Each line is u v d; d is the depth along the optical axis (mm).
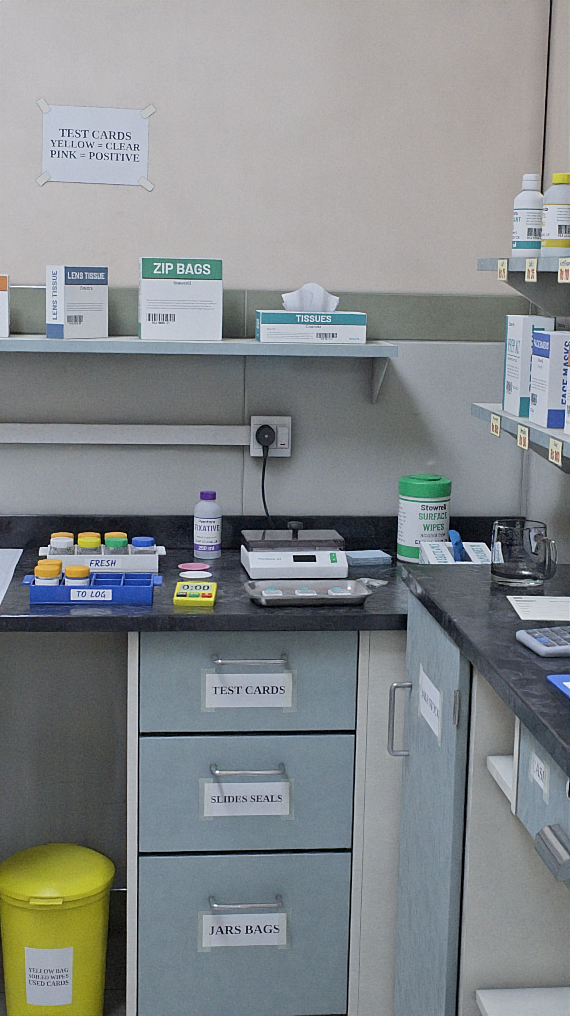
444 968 2132
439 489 2871
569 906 2105
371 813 2555
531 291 2676
